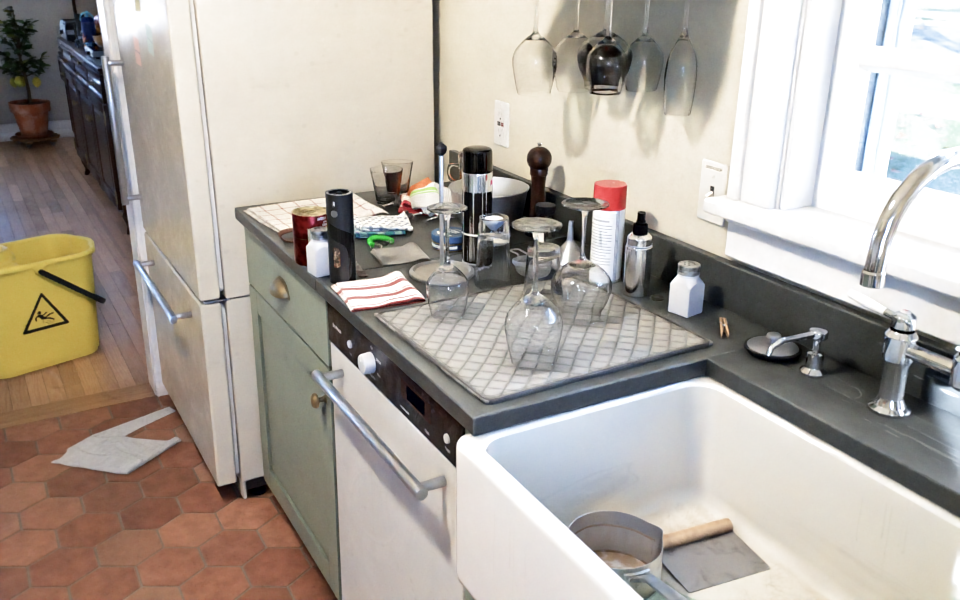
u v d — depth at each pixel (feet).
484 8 7.839
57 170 21.593
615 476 4.996
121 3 8.990
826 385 4.798
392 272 6.204
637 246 5.819
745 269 5.564
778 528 4.799
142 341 12.643
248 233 7.858
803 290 5.238
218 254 8.176
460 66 8.369
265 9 7.698
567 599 3.751
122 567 8.180
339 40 8.071
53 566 8.206
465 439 4.460
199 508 8.990
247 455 8.881
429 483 4.990
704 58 5.666
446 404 4.688
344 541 6.868
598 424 4.828
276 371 7.900
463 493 4.478
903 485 4.120
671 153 6.058
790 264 5.251
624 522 4.743
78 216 18.159
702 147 5.798
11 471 9.646
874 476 4.233
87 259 11.868
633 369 4.946
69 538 8.573
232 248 8.179
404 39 8.353
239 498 9.142
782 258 5.295
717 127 5.659
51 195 19.566
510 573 4.168
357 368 6.030
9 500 9.149
